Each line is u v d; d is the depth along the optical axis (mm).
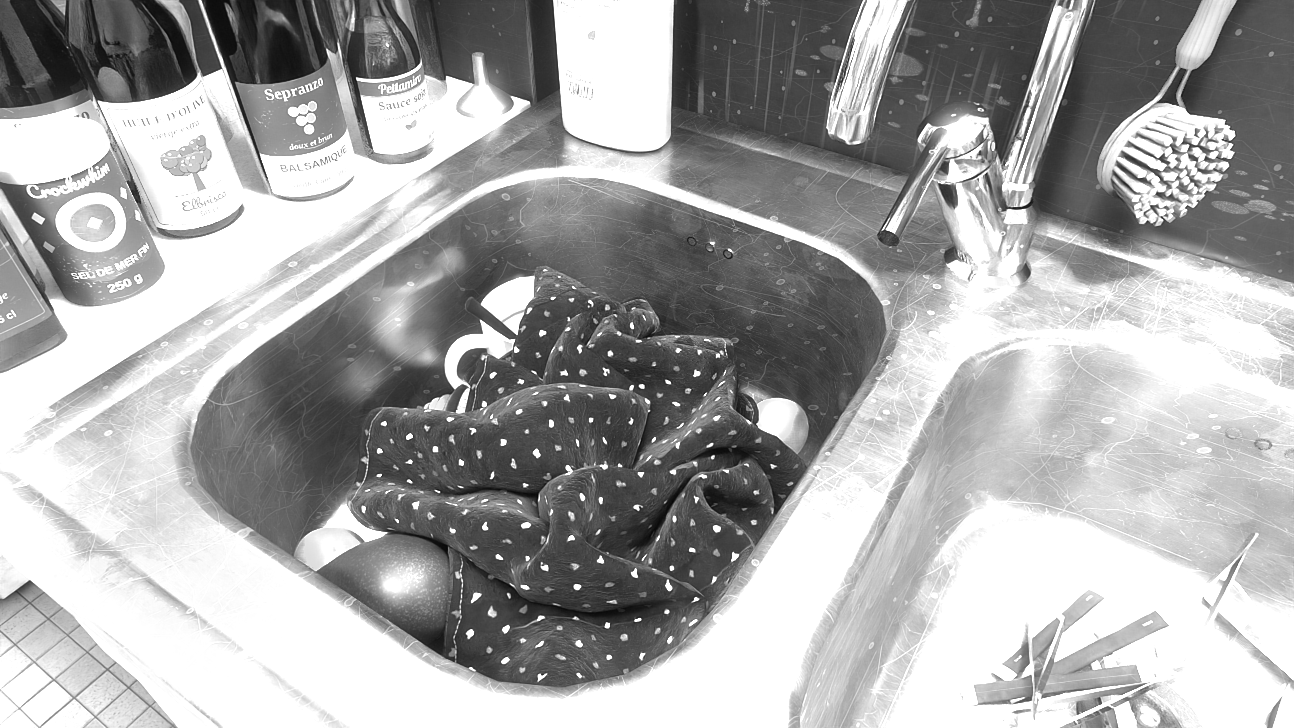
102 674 1273
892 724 509
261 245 599
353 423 621
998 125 614
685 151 701
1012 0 561
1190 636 552
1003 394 550
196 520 428
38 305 499
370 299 598
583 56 658
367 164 681
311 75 587
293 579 403
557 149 704
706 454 534
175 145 559
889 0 364
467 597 485
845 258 595
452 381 650
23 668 1279
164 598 394
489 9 733
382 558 480
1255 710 516
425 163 682
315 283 572
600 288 744
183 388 498
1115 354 528
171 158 562
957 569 587
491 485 524
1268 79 511
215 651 373
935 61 612
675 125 734
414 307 638
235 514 506
